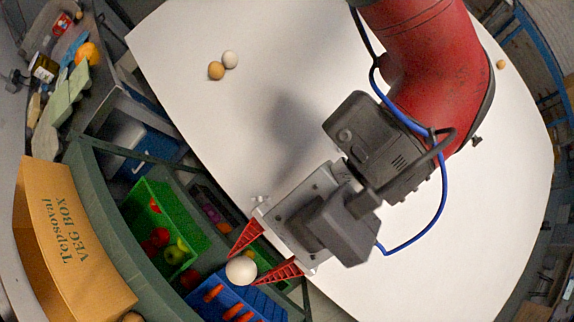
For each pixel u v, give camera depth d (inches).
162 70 19.17
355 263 3.47
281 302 23.17
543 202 14.23
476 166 16.29
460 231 15.11
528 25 18.07
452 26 3.20
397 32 4.14
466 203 15.63
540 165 15.56
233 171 16.90
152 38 20.36
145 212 25.62
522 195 15.07
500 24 38.00
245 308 22.88
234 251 9.53
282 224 7.43
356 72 18.39
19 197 5.53
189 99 18.29
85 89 13.93
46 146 12.29
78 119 13.78
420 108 5.06
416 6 3.22
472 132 4.80
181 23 20.53
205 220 25.68
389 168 5.55
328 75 18.35
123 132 27.66
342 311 40.03
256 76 18.50
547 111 34.42
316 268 8.00
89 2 19.76
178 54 19.48
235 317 22.55
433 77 4.52
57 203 7.79
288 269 8.64
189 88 18.53
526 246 13.30
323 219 3.59
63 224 7.39
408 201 16.01
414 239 6.22
